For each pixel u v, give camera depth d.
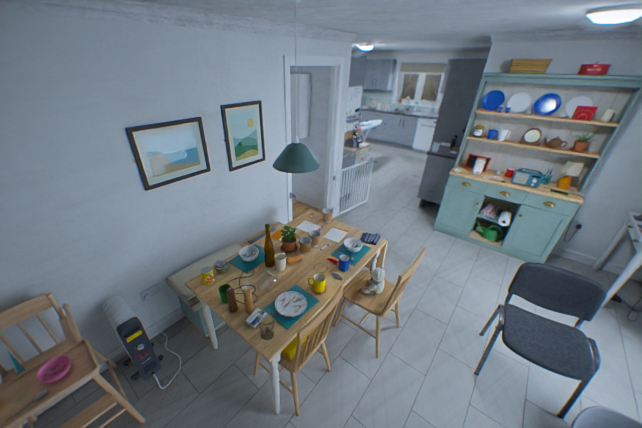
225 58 1.988
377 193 4.859
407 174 5.685
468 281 2.920
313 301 1.686
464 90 3.995
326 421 1.779
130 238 1.894
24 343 1.618
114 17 1.428
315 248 2.174
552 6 1.513
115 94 1.554
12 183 1.353
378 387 1.965
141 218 1.906
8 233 1.403
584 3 1.432
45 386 1.235
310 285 1.776
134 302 2.080
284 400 1.887
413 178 5.493
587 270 3.084
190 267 2.260
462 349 2.229
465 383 1.993
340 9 1.634
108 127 1.581
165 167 1.906
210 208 2.335
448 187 3.429
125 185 1.755
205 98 1.973
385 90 7.508
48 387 1.231
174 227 2.129
